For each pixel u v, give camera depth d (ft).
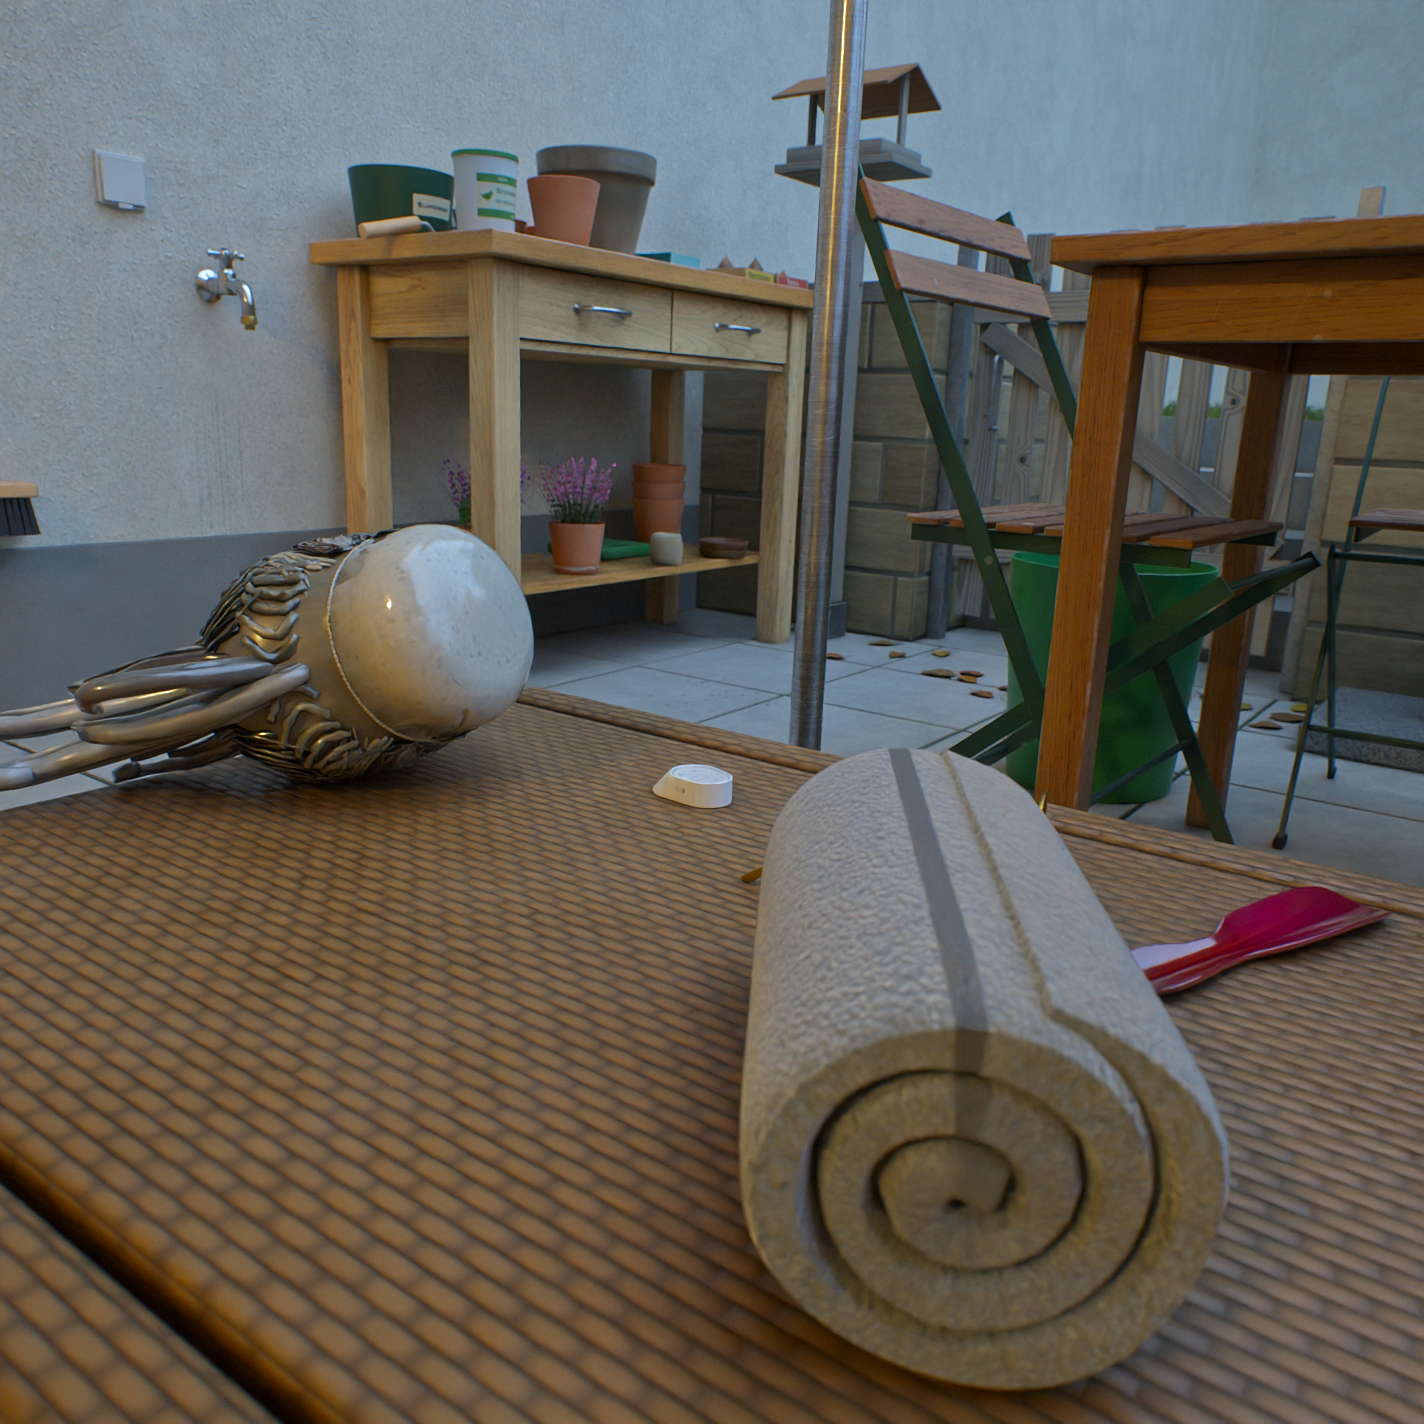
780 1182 0.950
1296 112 23.872
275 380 7.497
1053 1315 0.960
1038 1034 0.904
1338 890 2.118
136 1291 1.130
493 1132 1.319
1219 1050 1.554
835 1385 0.995
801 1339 1.043
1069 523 3.689
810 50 11.444
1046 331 5.295
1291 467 8.528
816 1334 1.049
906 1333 0.981
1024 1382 0.973
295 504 7.766
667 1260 1.132
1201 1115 0.909
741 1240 1.163
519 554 7.274
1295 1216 1.233
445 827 2.253
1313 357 5.114
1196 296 3.403
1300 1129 1.386
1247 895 2.074
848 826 1.361
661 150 9.998
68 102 6.271
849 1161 0.947
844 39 3.282
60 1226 1.211
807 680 3.728
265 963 1.690
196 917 1.830
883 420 9.982
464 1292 1.083
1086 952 1.049
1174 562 3.956
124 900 1.882
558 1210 1.196
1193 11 19.848
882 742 7.008
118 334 6.675
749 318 8.809
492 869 2.059
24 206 6.187
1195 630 5.087
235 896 1.911
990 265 9.556
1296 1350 1.055
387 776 2.544
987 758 5.568
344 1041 1.494
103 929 1.779
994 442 9.807
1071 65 16.335
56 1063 1.425
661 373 10.048
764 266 11.455
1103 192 18.093
